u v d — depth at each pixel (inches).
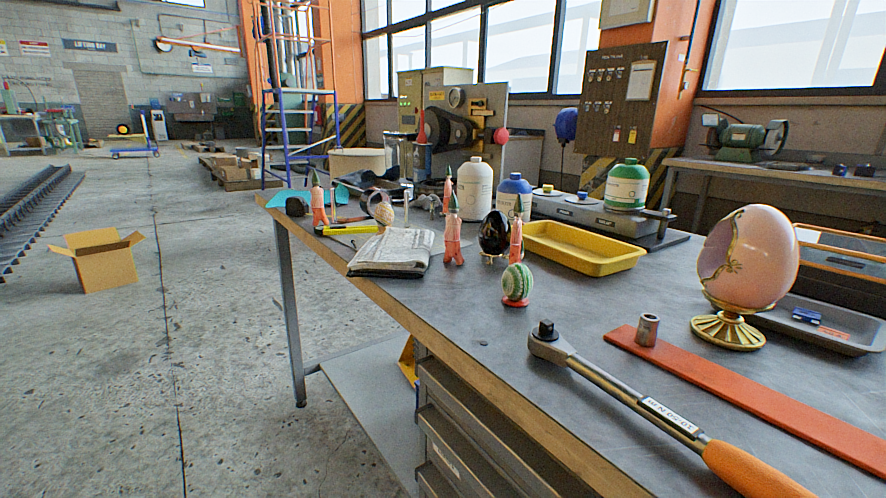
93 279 100.21
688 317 22.16
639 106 105.75
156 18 513.65
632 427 14.24
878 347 18.02
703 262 20.50
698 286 26.26
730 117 115.91
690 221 129.66
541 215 41.77
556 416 14.68
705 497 11.68
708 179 119.49
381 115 285.46
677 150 124.95
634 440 13.67
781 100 104.99
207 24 545.61
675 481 12.17
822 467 12.77
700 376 16.75
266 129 195.43
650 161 117.34
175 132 558.46
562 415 14.73
